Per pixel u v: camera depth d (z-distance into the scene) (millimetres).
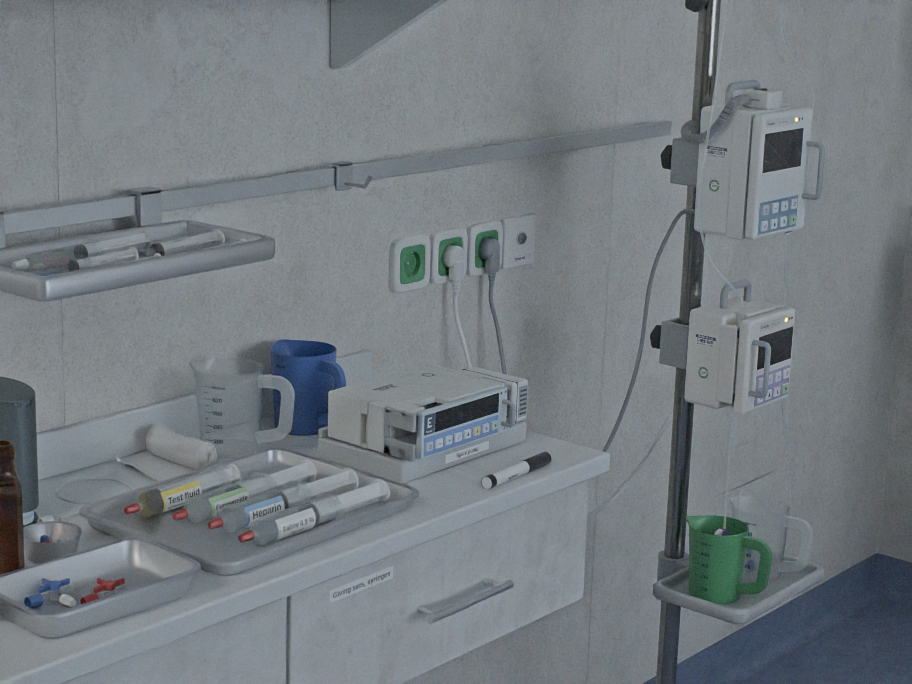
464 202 2793
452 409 2278
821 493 3961
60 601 1831
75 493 2181
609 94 3043
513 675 3146
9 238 2135
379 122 2605
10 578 1832
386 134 2622
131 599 1810
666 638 2899
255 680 1969
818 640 3981
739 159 2583
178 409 2382
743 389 2654
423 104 2674
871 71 3771
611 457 3262
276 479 2177
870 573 4238
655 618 3495
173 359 2377
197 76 2317
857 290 3912
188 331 2388
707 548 2700
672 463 2829
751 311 2686
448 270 2775
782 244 3611
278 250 2492
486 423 2339
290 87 2451
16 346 2172
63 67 2149
